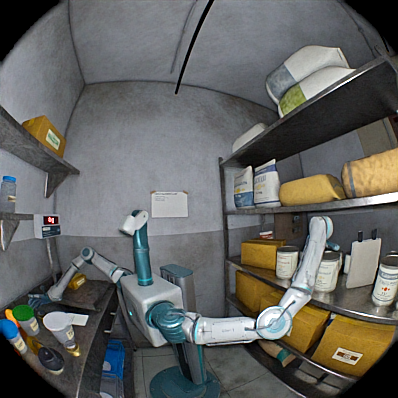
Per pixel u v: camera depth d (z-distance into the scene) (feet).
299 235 5.441
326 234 1.160
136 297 1.267
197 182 4.219
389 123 1.511
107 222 3.269
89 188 3.186
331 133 2.085
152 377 1.628
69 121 3.022
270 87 2.231
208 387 1.368
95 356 0.799
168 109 4.197
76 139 3.115
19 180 1.302
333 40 1.238
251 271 2.947
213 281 3.996
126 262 3.291
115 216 3.364
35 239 1.744
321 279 1.506
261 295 3.060
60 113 2.405
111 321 1.976
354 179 1.138
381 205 2.393
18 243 1.134
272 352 1.990
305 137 2.451
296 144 2.828
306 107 1.544
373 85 0.520
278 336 0.676
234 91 4.981
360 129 2.895
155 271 3.510
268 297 2.532
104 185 3.346
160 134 4.019
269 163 2.980
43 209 2.206
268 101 5.417
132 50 2.575
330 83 1.113
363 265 1.107
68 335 0.728
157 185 3.833
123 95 3.725
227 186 4.529
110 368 1.352
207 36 2.463
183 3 1.251
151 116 3.984
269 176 2.861
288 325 0.708
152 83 4.114
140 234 1.628
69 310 1.384
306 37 1.707
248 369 1.925
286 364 1.503
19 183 1.308
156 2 1.078
